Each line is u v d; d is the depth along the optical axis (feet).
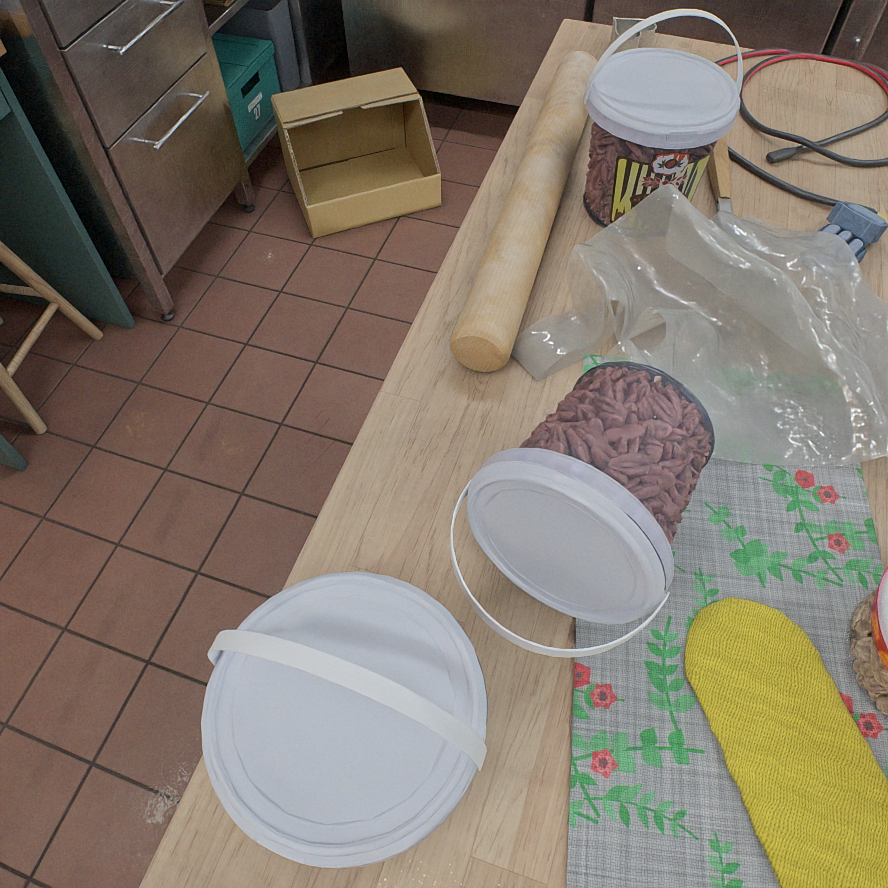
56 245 5.367
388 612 1.114
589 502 1.203
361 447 1.780
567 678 1.454
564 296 2.061
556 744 1.383
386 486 1.716
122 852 3.835
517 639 1.245
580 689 1.432
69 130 4.535
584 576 1.369
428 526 1.654
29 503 5.088
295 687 1.051
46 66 4.147
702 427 1.444
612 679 1.442
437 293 2.076
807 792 1.290
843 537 1.609
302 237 6.641
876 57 5.539
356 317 6.055
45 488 5.157
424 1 6.417
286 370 5.741
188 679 4.376
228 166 6.183
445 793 0.959
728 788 1.322
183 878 1.261
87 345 5.939
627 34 1.814
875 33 5.404
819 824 1.259
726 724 1.362
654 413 1.404
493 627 1.272
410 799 0.963
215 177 6.044
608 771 1.345
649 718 1.398
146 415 5.514
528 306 2.041
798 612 1.512
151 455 5.305
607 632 1.497
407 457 1.761
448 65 6.860
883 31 5.372
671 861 1.257
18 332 6.039
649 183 2.005
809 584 1.547
